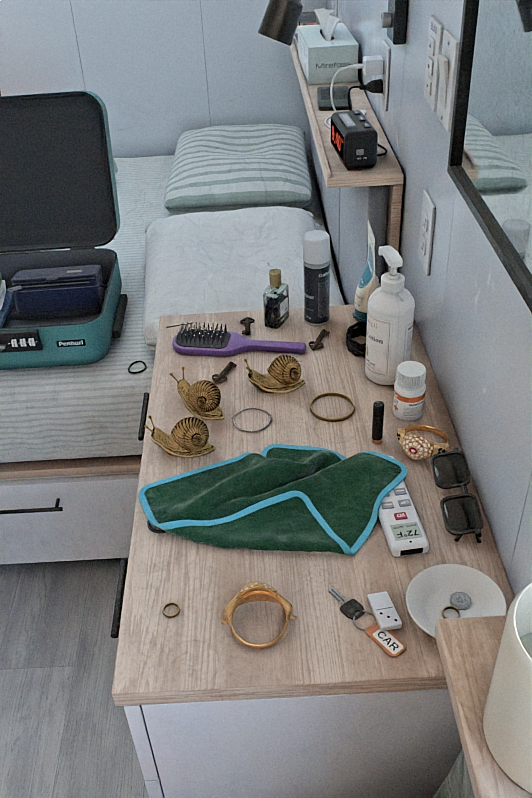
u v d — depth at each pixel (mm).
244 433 1140
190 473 1075
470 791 749
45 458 1759
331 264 2033
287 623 861
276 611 888
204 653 850
